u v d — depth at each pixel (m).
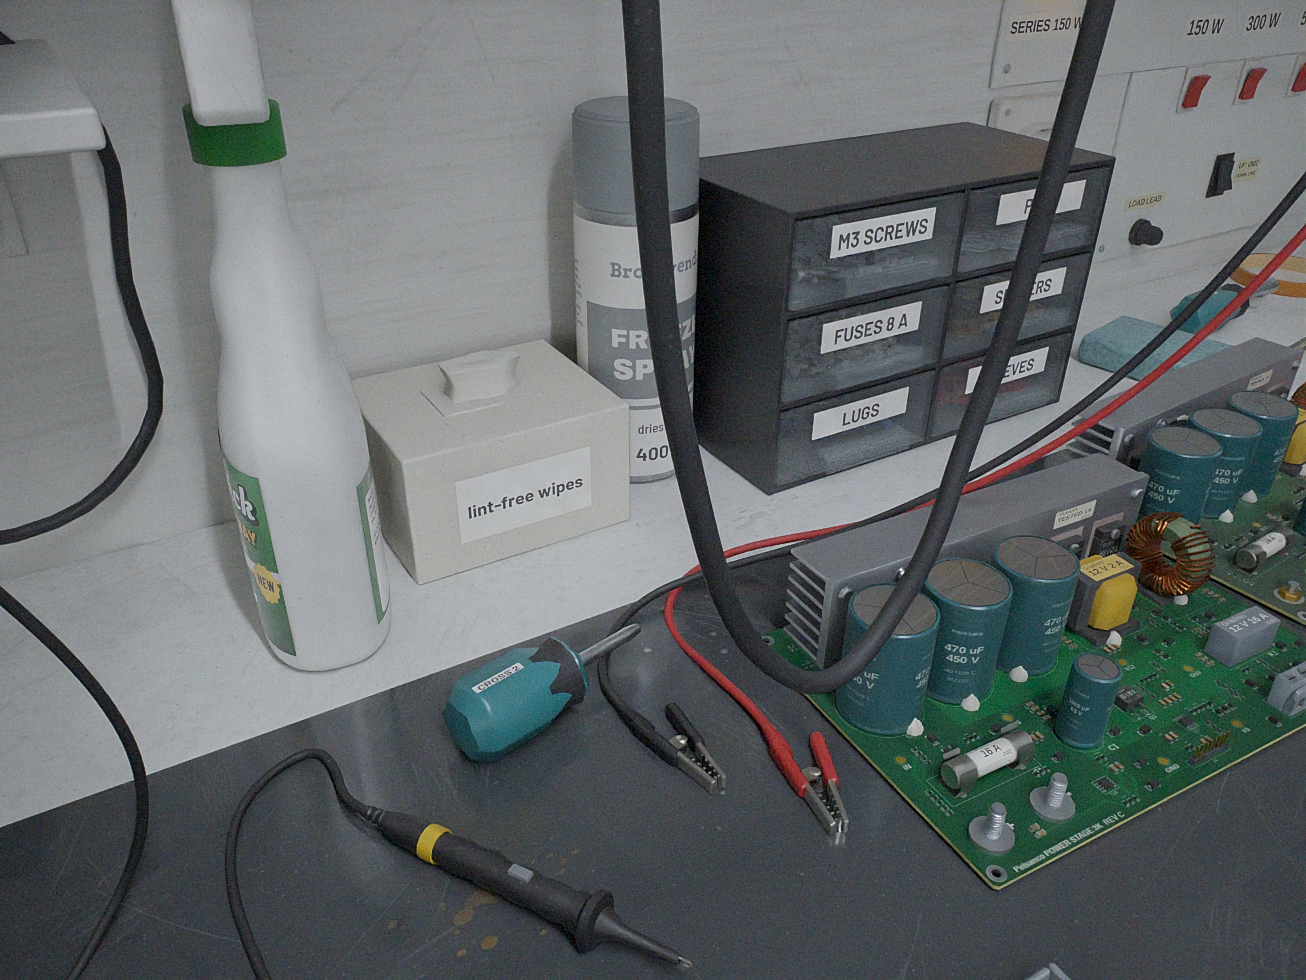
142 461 0.511
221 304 0.385
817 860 0.358
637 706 0.424
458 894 0.345
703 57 0.573
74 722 0.416
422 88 0.501
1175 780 0.387
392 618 0.476
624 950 0.327
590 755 0.400
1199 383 0.590
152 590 0.494
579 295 0.546
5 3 0.403
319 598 0.419
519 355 0.524
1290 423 0.543
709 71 0.579
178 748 0.404
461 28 0.498
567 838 0.365
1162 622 0.470
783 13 0.587
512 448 0.490
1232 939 0.332
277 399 0.385
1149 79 0.773
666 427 0.218
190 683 0.437
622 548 0.528
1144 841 0.366
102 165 0.430
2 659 0.449
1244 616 0.448
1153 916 0.340
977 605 0.398
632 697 0.429
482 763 0.396
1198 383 0.589
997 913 0.340
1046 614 0.420
